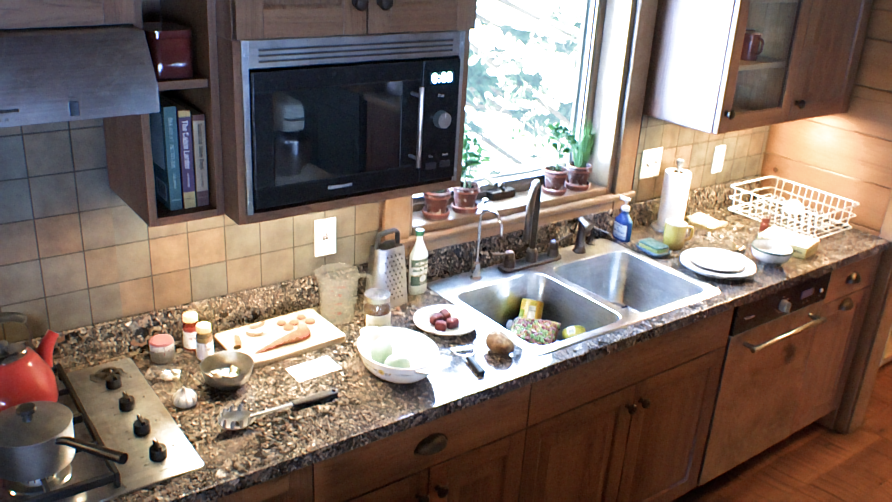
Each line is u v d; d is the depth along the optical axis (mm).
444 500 2171
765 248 3025
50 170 1886
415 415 1961
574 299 2665
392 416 1945
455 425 2095
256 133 1720
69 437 1569
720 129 2826
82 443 1547
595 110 3081
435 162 2027
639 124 3061
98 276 2039
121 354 2135
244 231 2241
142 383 2006
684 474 2939
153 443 1741
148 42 1659
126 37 1509
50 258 1953
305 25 1697
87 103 1457
